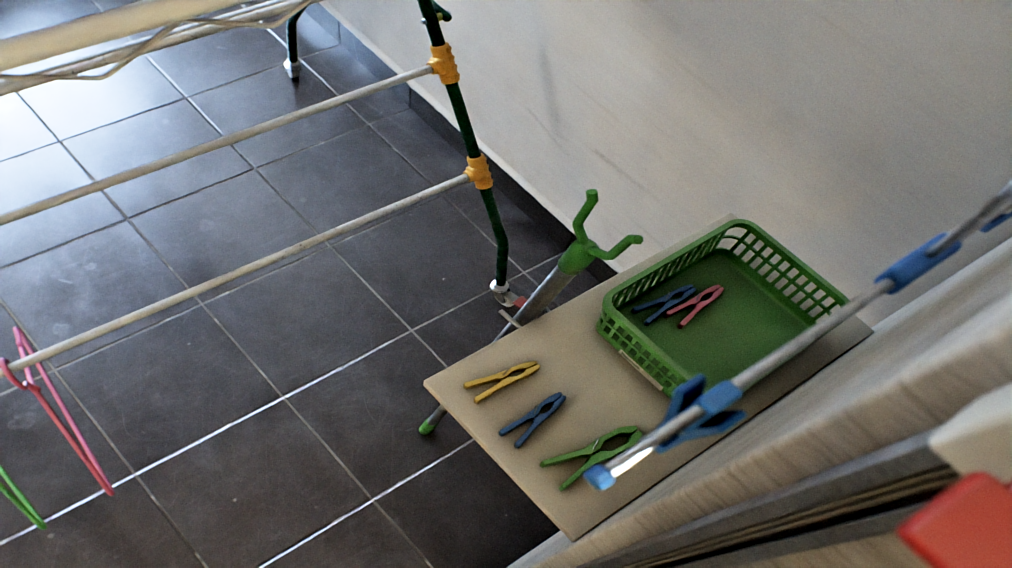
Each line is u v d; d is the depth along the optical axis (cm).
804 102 111.9
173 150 189.8
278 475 155.0
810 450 32.2
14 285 167.0
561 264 68.2
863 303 28.7
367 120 202.7
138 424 156.2
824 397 39.2
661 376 81.0
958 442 20.9
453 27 168.6
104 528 145.8
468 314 178.8
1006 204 32.0
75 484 149.0
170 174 186.3
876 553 33.3
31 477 148.5
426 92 196.1
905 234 112.9
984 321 24.5
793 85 111.5
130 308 168.1
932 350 26.4
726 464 39.5
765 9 107.1
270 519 150.7
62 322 164.4
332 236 137.4
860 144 109.2
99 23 42.8
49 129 187.9
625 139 148.0
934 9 90.1
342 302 175.8
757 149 124.3
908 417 26.5
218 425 158.3
